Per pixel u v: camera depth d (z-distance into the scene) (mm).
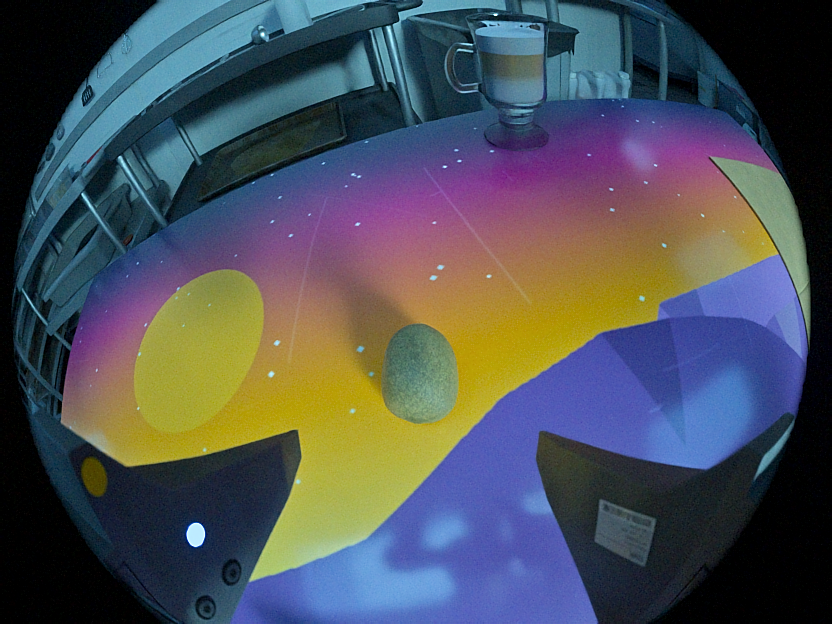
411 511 163
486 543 146
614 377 181
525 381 192
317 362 226
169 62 708
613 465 61
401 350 165
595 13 863
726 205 236
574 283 223
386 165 344
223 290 286
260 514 71
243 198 373
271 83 953
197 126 969
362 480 177
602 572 51
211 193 803
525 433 176
